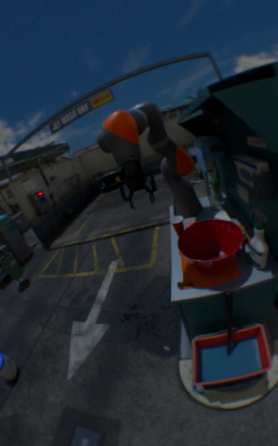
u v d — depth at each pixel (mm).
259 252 486
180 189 1081
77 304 1987
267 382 407
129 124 505
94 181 8519
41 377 1016
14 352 1345
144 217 3695
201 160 919
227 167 920
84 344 1376
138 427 501
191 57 1967
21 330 1724
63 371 1090
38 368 1127
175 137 6723
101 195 7758
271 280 476
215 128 866
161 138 876
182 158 945
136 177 587
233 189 930
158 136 866
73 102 2809
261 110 247
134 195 5580
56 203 5835
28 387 877
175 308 1466
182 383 773
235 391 481
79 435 431
